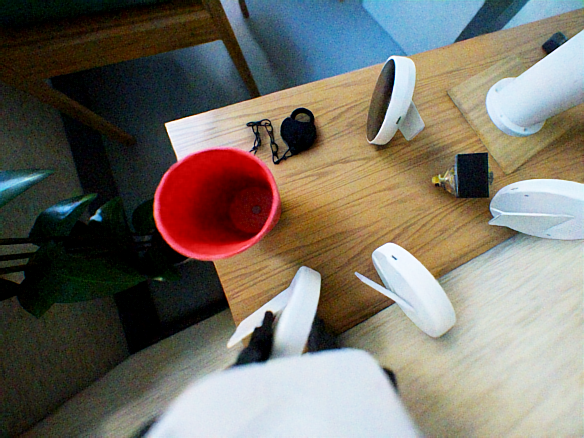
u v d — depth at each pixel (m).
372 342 0.190
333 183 0.251
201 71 0.794
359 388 0.068
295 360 0.080
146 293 0.628
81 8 0.382
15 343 0.358
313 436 0.053
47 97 0.467
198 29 0.470
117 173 0.687
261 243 0.226
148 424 0.070
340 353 0.085
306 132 0.242
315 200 0.244
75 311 0.454
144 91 0.748
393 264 0.162
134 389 0.310
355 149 0.263
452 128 0.291
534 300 0.159
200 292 0.660
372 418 0.058
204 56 0.807
